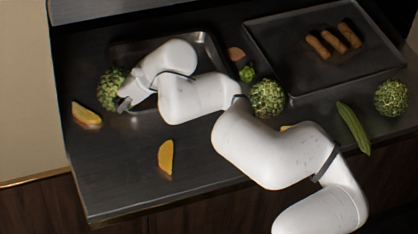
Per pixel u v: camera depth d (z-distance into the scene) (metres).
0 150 1.401
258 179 0.998
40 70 1.301
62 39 1.778
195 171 1.567
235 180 1.588
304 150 1.013
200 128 1.665
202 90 1.174
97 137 1.571
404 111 1.813
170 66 1.152
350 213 1.008
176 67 1.157
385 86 1.791
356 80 1.894
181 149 1.605
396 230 2.730
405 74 1.975
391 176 2.459
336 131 1.757
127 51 1.784
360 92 1.881
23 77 1.290
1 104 1.308
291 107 1.784
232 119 1.062
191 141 1.629
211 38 1.852
